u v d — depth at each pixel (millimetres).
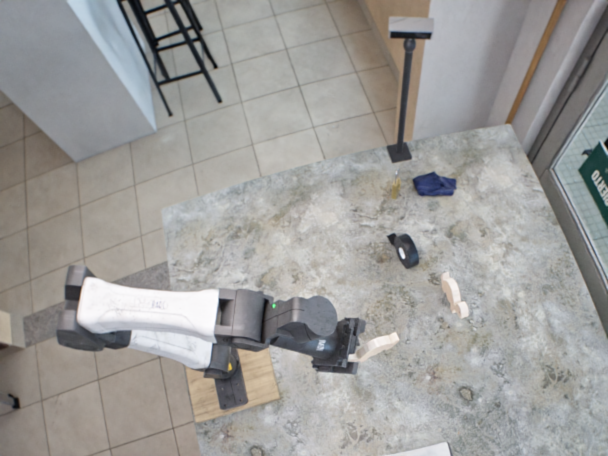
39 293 1853
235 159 1957
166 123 2009
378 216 892
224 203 903
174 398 1758
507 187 904
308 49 2084
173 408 1751
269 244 883
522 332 846
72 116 1712
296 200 901
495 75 1104
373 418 820
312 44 2091
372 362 838
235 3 2166
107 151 1987
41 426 1743
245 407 810
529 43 943
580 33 781
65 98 1613
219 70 2068
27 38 1318
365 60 2064
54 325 1823
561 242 881
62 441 1730
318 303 472
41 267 1877
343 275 869
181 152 1972
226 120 2002
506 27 939
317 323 468
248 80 2049
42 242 1901
